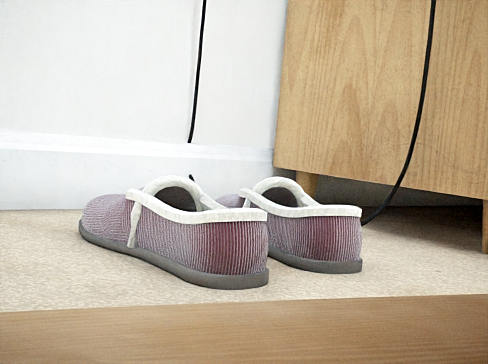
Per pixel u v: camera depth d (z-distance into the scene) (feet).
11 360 0.559
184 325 0.692
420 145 2.773
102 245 2.076
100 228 2.108
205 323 0.705
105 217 2.091
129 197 2.002
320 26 3.265
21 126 2.742
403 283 1.951
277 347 0.649
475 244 2.874
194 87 3.246
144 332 0.659
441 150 2.691
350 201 3.986
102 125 2.966
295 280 1.860
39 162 2.754
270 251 2.152
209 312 0.748
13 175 2.694
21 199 2.727
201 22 3.156
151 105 3.108
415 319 0.799
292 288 1.762
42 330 0.640
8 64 2.679
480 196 2.549
